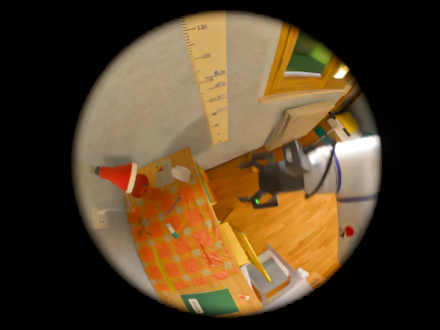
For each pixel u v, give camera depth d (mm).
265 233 1076
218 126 661
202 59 275
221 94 450
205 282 382
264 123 864
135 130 399
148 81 261
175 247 455
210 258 437
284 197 1221
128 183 314
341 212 124
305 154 118
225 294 338
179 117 469
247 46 272
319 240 976
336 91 692
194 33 186
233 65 335
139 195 541
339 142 1177
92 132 263
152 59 206
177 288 357
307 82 534
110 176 276
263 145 1387
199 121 553
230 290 363
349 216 104
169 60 235
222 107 529
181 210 530
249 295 344
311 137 1550
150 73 241
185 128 553
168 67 254
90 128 245
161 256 430
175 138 585
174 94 355
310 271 821
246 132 883
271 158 247
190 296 326
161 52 201
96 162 385
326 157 141
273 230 1084
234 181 1314
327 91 656
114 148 402
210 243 468
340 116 1124
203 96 422
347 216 108
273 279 684
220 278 393
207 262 429
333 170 128
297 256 934
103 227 307
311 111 737
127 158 513
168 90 328
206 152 906
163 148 610
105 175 263
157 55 203
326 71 470
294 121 789
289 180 181
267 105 654
